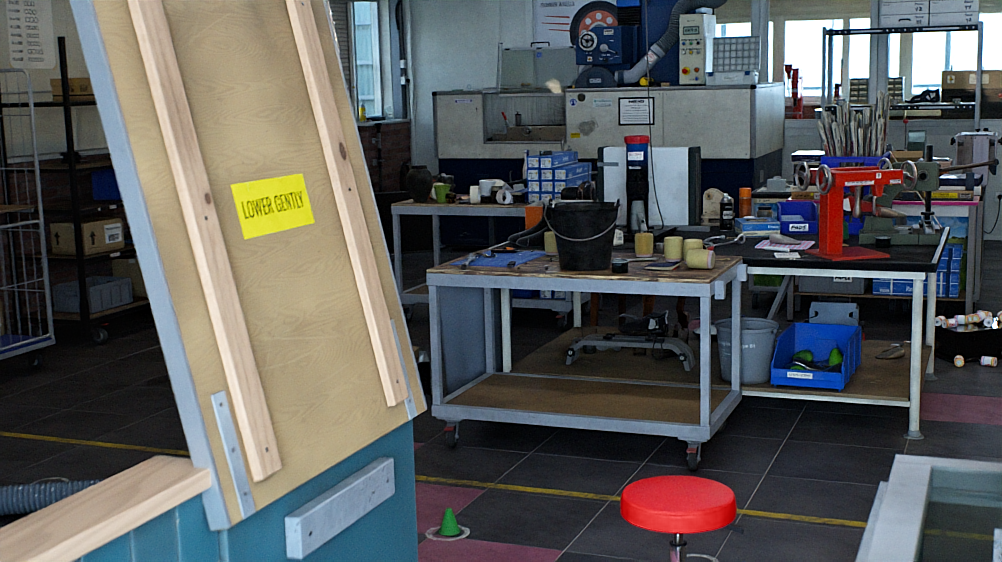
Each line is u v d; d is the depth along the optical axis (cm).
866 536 188.1
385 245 243.5
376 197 1081.7
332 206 228.2
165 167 186.5
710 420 500.6
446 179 851.5
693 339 665.5
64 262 766.6
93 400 643.8
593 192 684.5
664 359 621.6
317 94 227.3
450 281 529.9
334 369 218.5
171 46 190.4
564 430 567.1
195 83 197.2
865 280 784.5
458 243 1143.3
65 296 791.4
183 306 184.2
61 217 838.9
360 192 238.6
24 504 470.4
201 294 188.6
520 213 779.2
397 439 241.6
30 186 811.4
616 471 507.3
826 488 480.1
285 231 212.6
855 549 419.1
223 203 198.0
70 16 860.7
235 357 190.4
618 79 1079.6
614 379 587.3
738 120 1026.1
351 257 230.2
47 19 840.0
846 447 530.6
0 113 762.7
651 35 1111.0
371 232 239.5
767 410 590.9
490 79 1282.4
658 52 1073.8
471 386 574.1
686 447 536.7
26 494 471.3
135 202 180.5
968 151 824.4
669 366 606.8
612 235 520.5
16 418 613.0
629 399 544.4
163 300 181.6
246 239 201.9
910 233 573.7
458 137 1122.0
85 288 762.3
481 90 1136.4
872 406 592.8
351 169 233.4
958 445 529.2
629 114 1059.3
